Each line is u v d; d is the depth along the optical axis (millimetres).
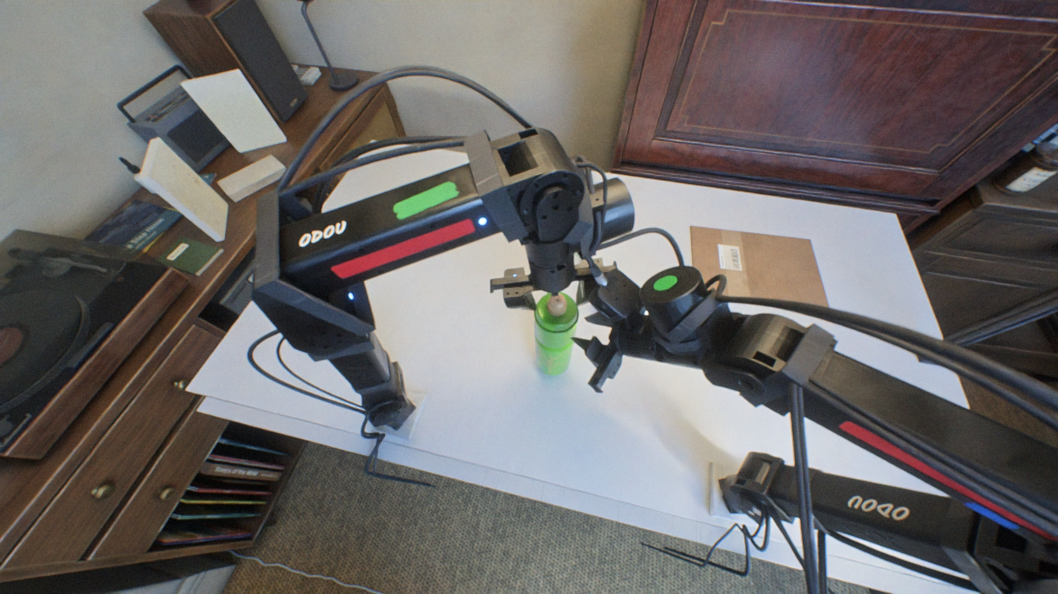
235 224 977
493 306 786
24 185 858
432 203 275
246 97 1030
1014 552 263
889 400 264
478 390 690
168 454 852
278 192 280
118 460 756
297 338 313
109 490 728
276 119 1188
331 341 334
